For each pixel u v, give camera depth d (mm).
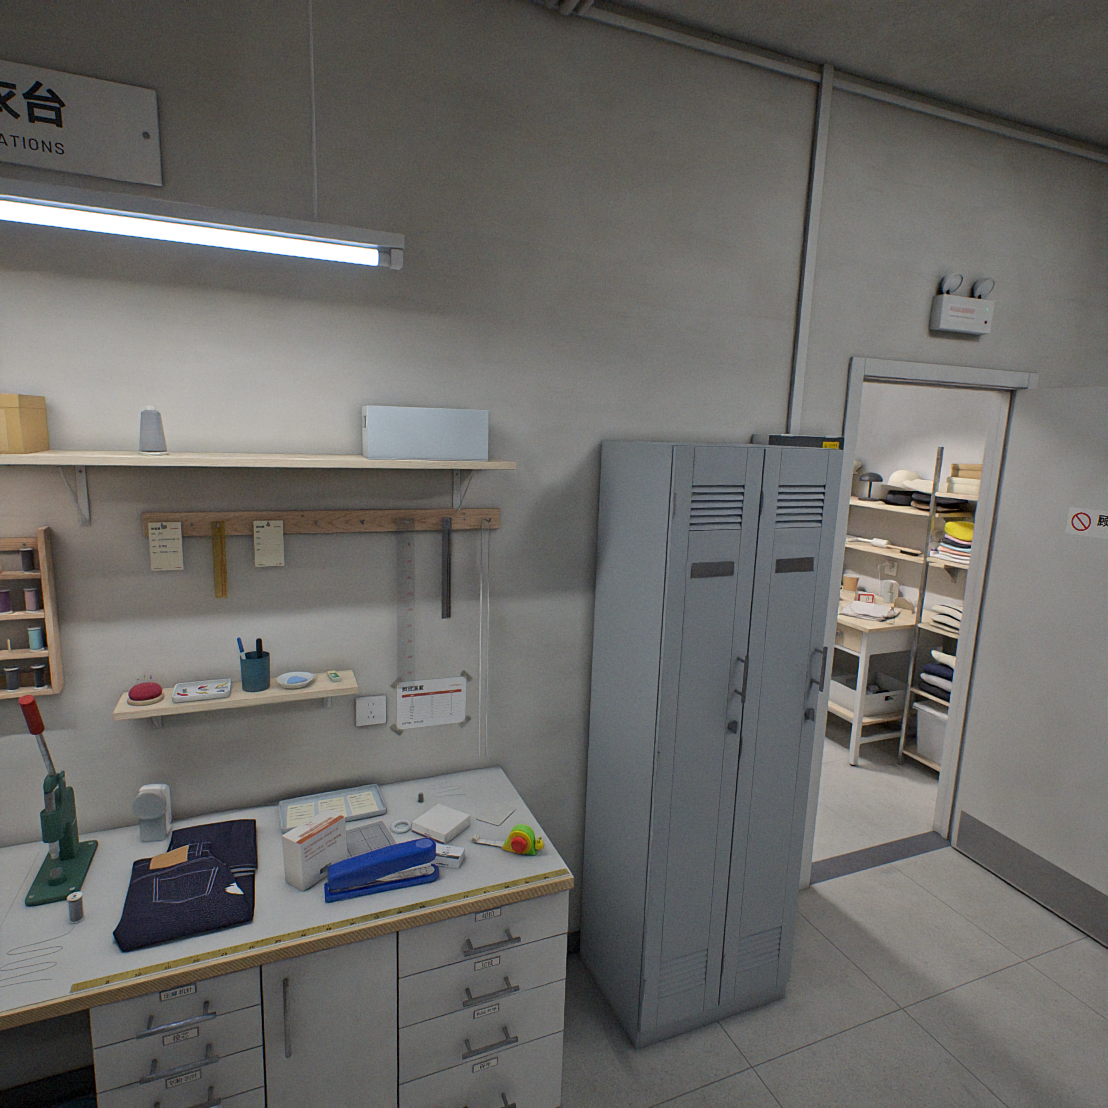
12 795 1729
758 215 2254
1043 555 2768
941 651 4071
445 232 1890
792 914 2240
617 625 2108
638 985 2069
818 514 2001
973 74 2272
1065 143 2721
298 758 1985
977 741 3063
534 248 1991
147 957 1404
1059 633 2720
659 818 1962
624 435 2206
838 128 2313
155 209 1221
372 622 1999
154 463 1513
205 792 1904
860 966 2466
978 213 2613
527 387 2055
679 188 2131
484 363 1993
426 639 2070
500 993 1646
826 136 2277
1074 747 2682
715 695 1963
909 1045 2156
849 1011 2273
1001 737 2958
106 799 1812
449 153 1859
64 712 1741
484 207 1918
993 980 2428
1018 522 2859
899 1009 2290
